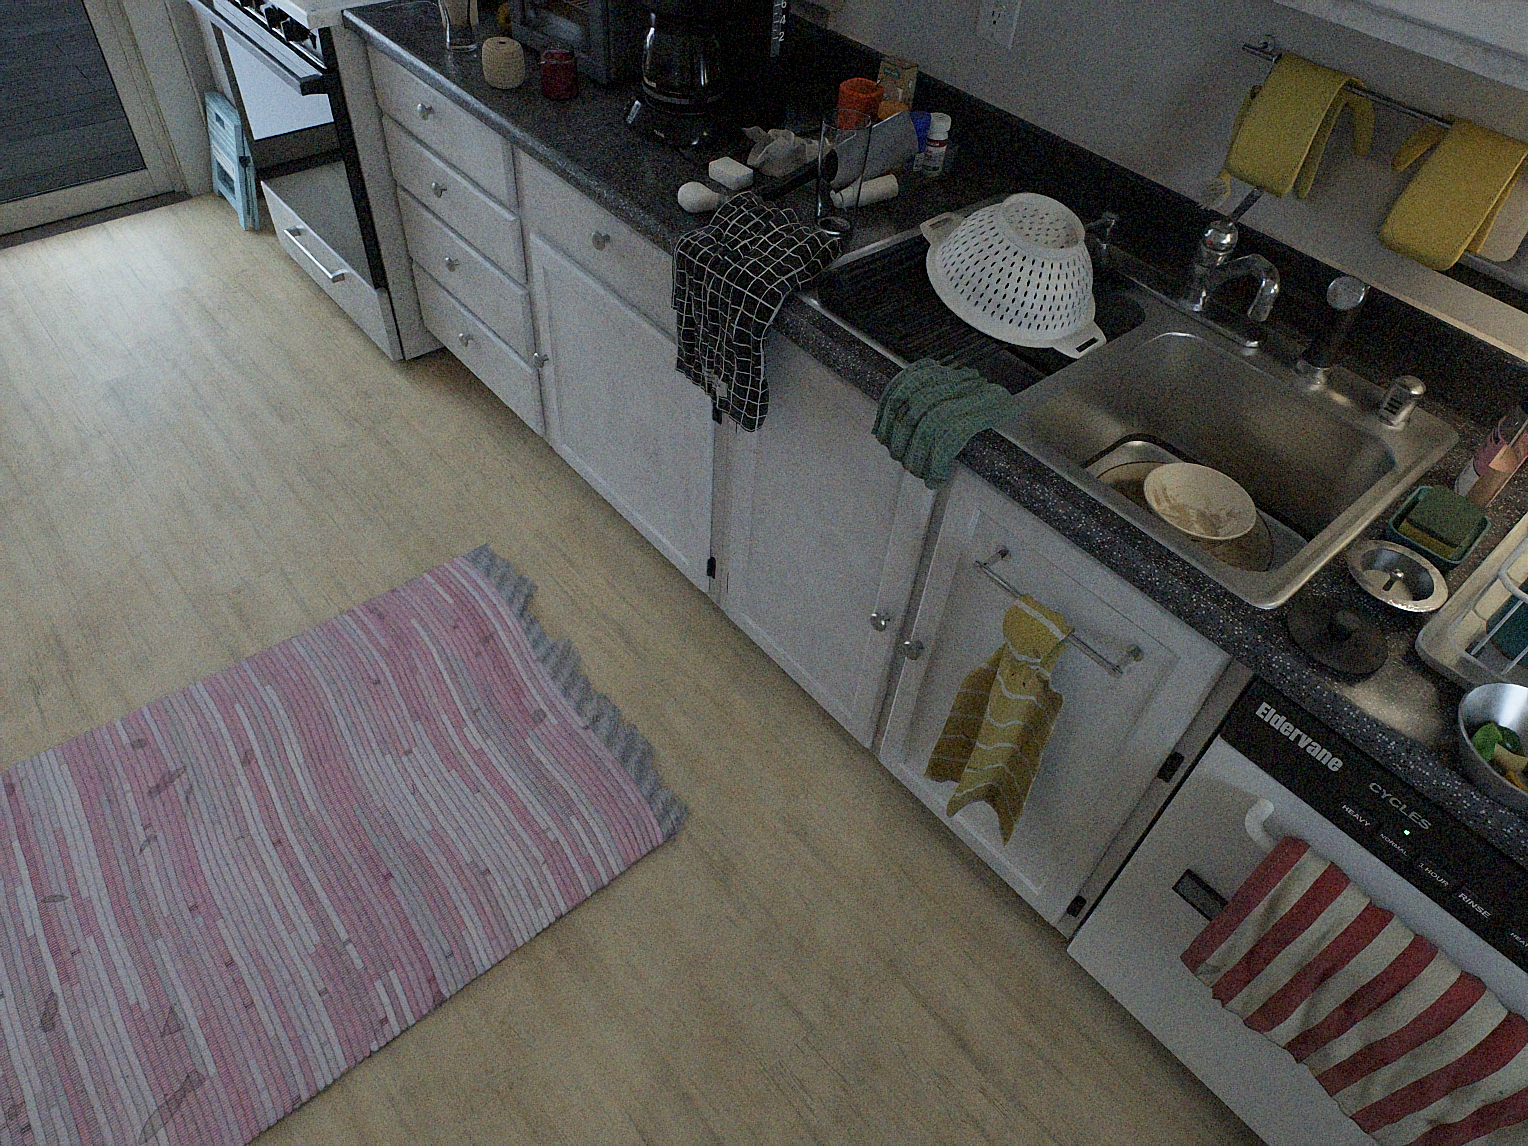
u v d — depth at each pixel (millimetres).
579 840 1816
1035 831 1549
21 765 1833
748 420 1518
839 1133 1524
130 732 1899
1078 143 1630
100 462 2405
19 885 1681
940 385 1272
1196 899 1288
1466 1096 1005
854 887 1802
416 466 2476
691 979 1668
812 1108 1546
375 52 2101
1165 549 1133
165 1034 1540
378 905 1708
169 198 3266
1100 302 1544
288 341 2788
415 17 2077
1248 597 1086
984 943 1747
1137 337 1427
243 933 1657
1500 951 985
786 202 1631
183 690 1974
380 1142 1469
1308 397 1361
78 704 1940
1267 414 1415
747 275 1414
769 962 1697
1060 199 1685
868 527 1525
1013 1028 1651
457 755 1919
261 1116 1472
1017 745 1420
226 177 3253
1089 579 1214
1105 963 1533
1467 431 1335
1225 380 1441
